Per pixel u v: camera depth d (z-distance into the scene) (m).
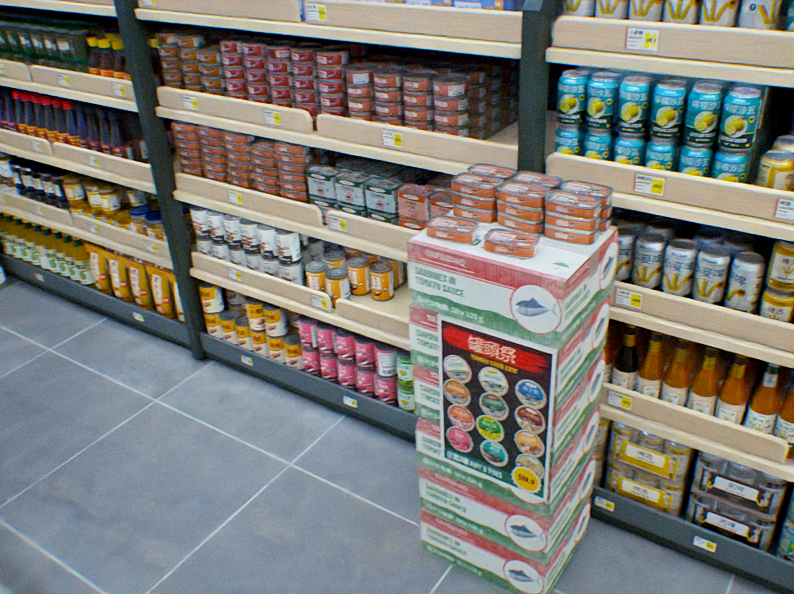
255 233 2.470
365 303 2.422
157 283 2.874
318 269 2.404
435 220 1.604
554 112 2.159
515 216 1.583
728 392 1.752
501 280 1.490
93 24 2.563
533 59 1.577
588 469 1.905
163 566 2.041
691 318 1.691
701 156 1.543
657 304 1.723
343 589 1.951
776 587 1.863
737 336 1.649
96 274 3.085
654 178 1.595
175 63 2.314
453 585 1.946
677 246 1.678
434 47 1.735
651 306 1.734
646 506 1.973
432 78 1.856
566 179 1.711
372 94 1.967
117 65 2.464
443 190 2.011
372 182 2.090
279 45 2.078
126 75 2.453
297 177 2.224
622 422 1.909
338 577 1.984
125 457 2.420
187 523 2.169
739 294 1.627
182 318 2.858
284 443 2.442
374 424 2.471
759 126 1.550
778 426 1.725
